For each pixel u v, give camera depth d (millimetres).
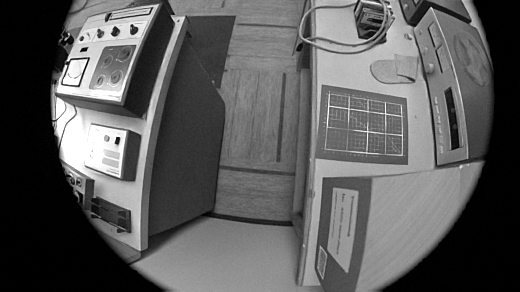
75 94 382
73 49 437
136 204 393
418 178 200
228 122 1353
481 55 408
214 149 1107
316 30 567
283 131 1334
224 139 1313
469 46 416
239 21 1654
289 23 1646
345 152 445
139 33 441
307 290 334
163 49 526
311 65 537
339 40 555
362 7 509
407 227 179
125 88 388
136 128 463
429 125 466
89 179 382
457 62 392
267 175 1235
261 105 1396
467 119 338
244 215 1142
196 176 837
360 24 547
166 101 573
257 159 1270
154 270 312
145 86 458
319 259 323
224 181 1217
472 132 326
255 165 1256
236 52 1544
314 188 420
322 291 324
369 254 172
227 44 1569
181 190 679
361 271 163
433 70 472
